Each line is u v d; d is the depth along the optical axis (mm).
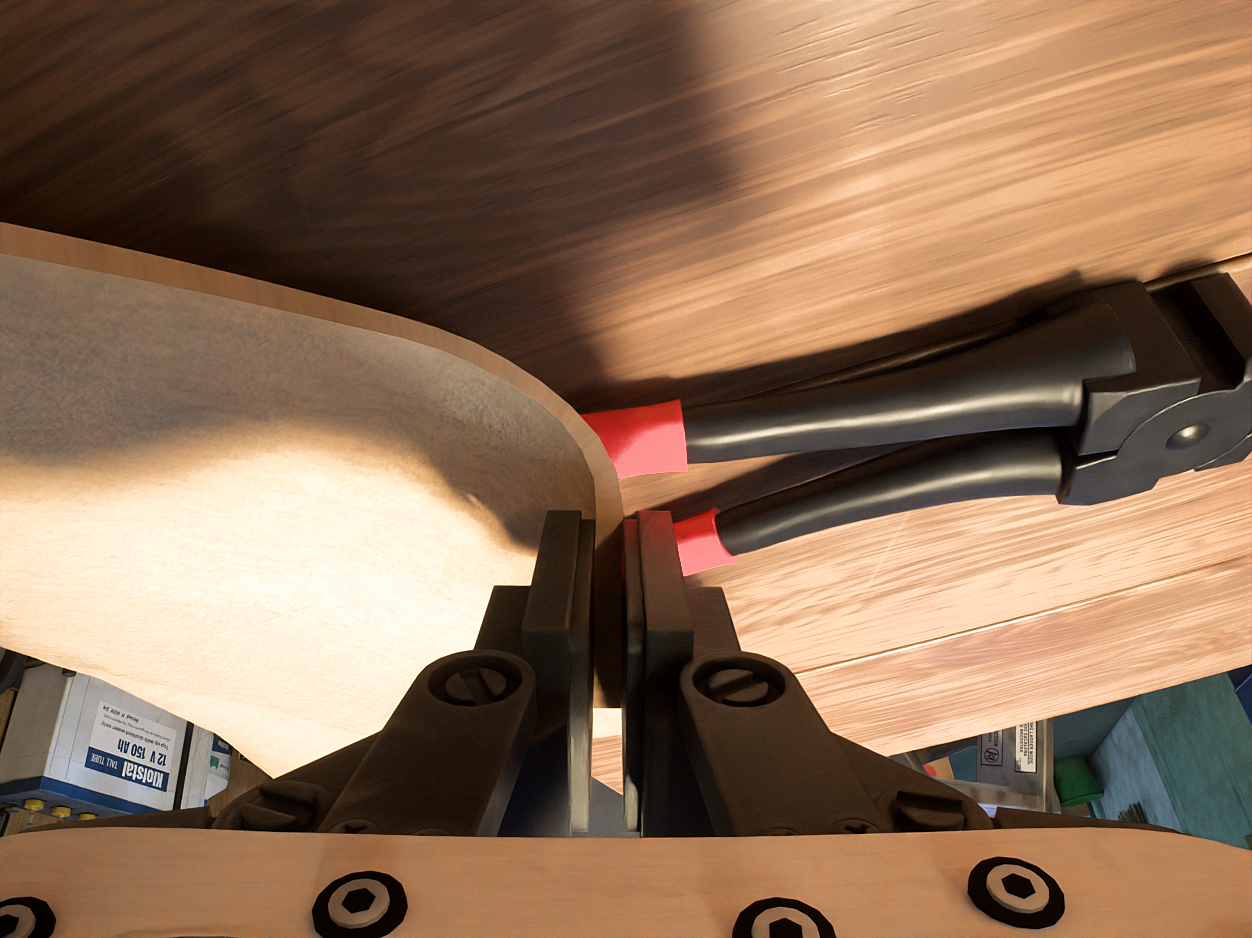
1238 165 113
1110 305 129
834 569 209
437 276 117
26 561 111
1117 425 127
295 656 161
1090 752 4186
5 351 74
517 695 75
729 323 132
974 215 118
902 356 145
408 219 108
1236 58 98
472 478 127
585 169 105
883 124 104
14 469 91
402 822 58
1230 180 115
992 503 191
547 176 105
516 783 77
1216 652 322
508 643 95
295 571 136
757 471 168
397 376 105
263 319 86
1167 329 124
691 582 206
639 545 106
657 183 108
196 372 89
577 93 96
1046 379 125
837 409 134
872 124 103
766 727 71
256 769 2567
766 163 107
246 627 148
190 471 106
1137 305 128
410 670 170
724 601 107
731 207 113
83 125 90
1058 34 94
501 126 98
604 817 1958
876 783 71
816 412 134
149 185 98
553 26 89
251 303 83
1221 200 119
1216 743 2618
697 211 113
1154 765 3295
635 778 91
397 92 93
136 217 101
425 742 68
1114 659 307
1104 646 292
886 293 130
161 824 66
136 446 97
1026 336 129
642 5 88
